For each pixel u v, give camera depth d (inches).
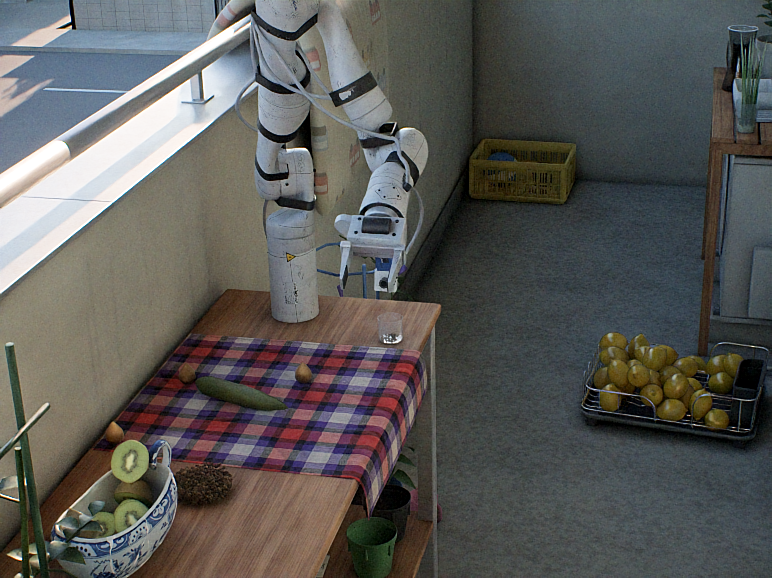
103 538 67.45
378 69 141.42
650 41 209.63
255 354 94.92
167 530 71.92
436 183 193.70
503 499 131.56
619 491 132.34
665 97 212.60
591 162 219.71
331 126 124.54
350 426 84.89
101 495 73.48
